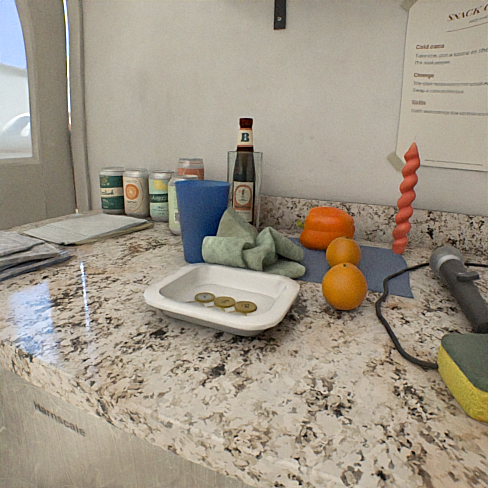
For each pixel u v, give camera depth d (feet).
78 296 1.286
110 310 1.188
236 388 0.823
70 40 2.887
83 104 3.015
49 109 2.906
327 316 1.189
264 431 0.695
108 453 1.148
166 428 0.728
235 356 0.948
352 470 0.597
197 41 2.455
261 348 0.989
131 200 2.605
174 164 2.781
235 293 1.304
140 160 2.913
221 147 2.574
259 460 0.640
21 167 2.742
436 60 1.869
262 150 2.447
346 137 2.195
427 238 2.073
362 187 2.226
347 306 1.183
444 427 0.694
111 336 1.028
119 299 1.273
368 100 2.090
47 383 0.896
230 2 2.286
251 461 0.649
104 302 1.246
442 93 1.899
